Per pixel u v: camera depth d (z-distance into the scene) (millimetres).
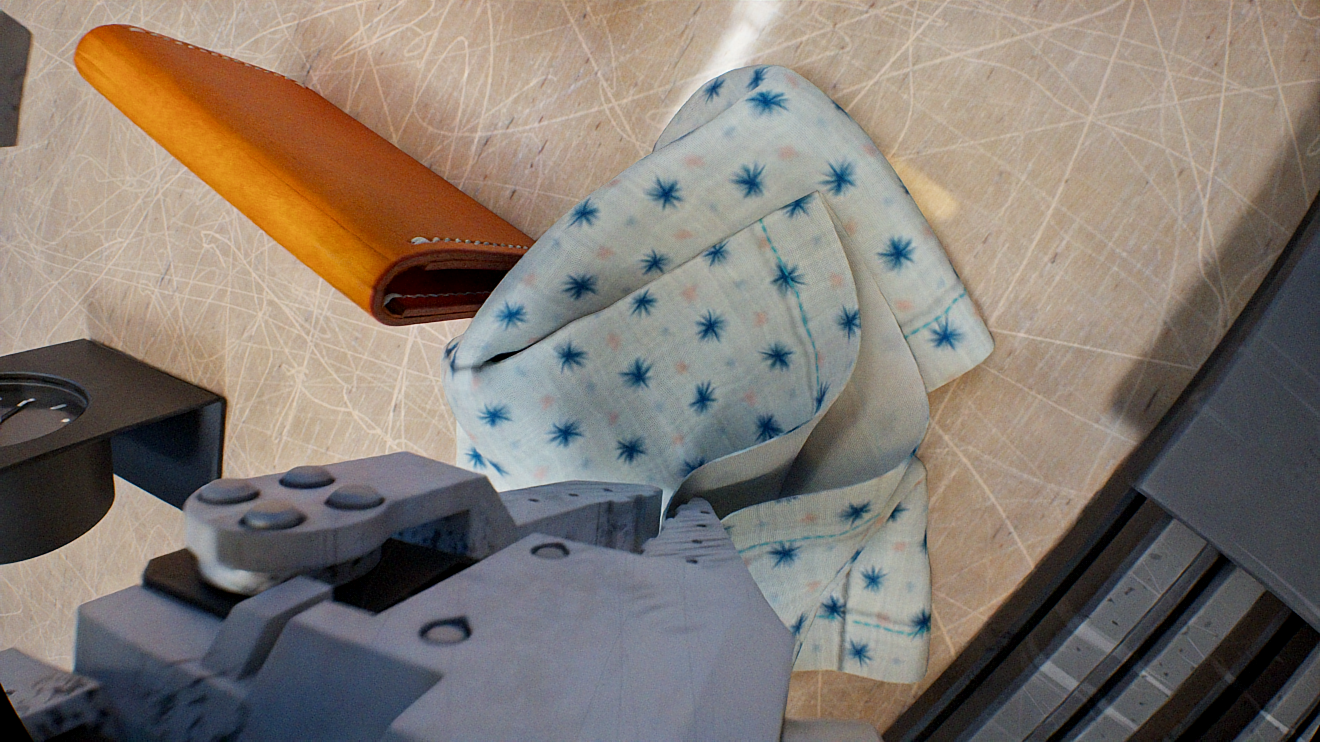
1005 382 154
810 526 134
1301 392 106
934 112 152
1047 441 152
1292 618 128
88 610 54
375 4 189
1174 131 138
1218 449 111
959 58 149
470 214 165
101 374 210
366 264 115
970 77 149
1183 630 120
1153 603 121
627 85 171
